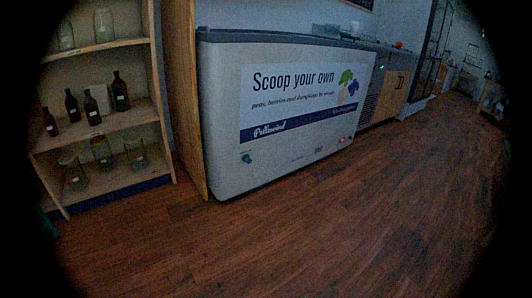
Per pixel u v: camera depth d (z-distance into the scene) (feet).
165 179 4.006
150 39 2.600
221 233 3.253
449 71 15.445
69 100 2.676
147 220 3.244
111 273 2.306
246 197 4.006
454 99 15.655
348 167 5.122
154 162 4.009
